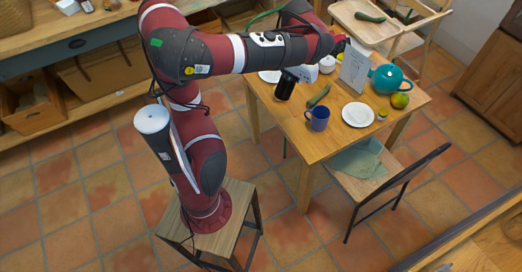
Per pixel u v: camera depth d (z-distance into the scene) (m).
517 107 1.929
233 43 0.640
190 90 0.868
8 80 2.101
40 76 2.188
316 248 1.783
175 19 0.620
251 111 1.851
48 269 1.785
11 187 2.090
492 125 2.172
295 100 1.441
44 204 2.010
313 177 1.454
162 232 1.152
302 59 0.759
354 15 1.674
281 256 1.766
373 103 1.410
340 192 1.964
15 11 1.537
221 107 2.392
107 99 2.209
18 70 1.678
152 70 0.793
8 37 1.606
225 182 1.254
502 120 2.055
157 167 2.125
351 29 1.620
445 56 2.589
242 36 0.660
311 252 1.773
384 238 1.794
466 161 2.043
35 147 2.263
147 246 1.831
